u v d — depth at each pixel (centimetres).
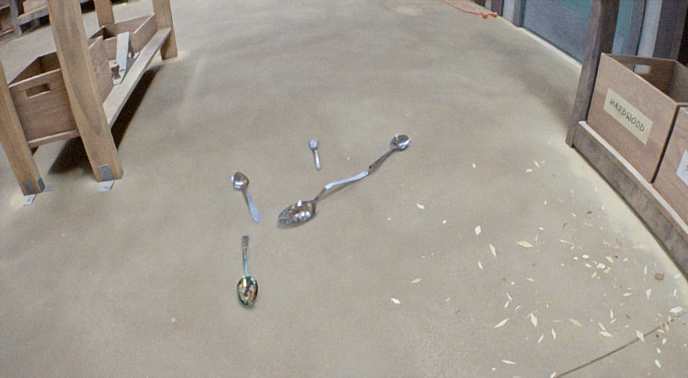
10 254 88.8
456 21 240.0
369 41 205.2
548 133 131.6
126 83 133.7
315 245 93.8
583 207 101.0
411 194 107.3
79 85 95.9
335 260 90.1
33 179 107.9
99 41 117.5
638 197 94.5
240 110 147.4
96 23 319.2
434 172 114.7
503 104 148.2
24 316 73.0
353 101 149.8
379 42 203.7
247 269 88.2
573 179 110.9
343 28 225.2
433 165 117.3
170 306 79.6
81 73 94.1
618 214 98.0
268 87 162.4
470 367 68.0
